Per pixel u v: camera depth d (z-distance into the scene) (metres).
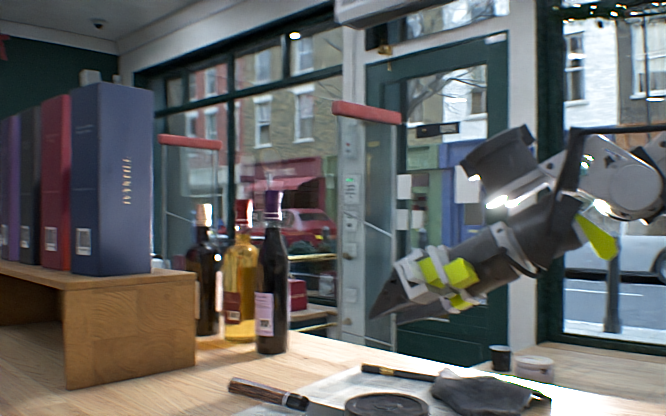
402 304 0.569
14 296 1.339
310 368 0.977
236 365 0.997
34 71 5.572
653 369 2.379
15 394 0.810
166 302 0.953
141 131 0.968
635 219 0.521
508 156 0.564
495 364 2.402
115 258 0.931
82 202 0.943
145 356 0.926
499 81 3.066
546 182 0.551
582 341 2.876
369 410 0.442
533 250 0.553
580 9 2.769
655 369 2.377
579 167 0.528
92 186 0.922
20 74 5.476
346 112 2.007
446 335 3.306
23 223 1.155
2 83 5.356
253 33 4.699
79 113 0.951
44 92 5.646
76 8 5.053
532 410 0.764
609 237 0.539
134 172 0.958
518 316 2.981
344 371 0.956
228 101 5.011
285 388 0.864
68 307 0.839
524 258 0.578
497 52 3.075
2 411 0.732
